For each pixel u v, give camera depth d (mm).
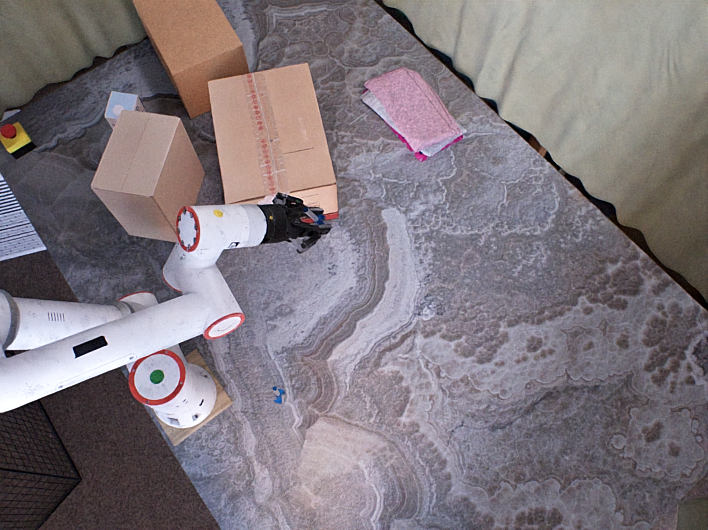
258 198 1427
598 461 1343
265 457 1366
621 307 1483
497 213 1594
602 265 1528
